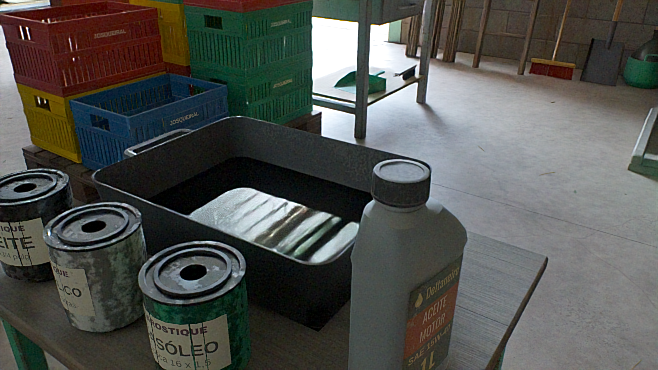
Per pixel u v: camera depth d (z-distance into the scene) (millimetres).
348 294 604
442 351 493
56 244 511
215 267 485
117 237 529
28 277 625
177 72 2539
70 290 529
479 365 533
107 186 662
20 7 6295
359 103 2751
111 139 1948
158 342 466
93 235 532
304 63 2613
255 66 2321
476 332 576
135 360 534
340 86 3056
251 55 2281
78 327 553
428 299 431
